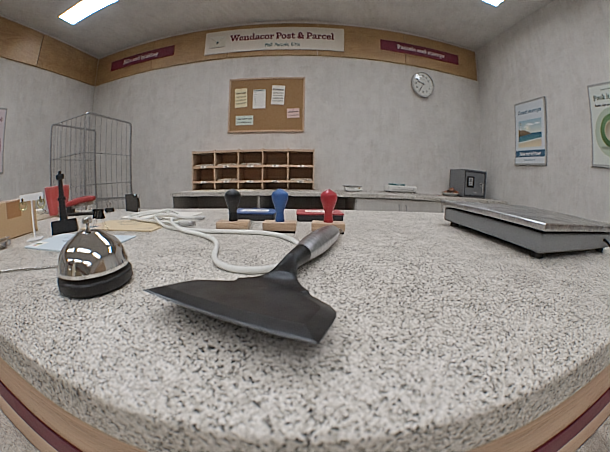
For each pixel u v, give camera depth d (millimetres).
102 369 93
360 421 88
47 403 117
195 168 2466
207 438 79
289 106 2624
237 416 88
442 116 2701
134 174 2677
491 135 2522
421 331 152
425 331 151
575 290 176
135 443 82
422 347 135
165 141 2633
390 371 117
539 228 272
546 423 138
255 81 2558
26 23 854
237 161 2474
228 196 423
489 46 2268
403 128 2716
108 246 181
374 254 325
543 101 1619
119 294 176
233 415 88
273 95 2595
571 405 140
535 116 1762
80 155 2385
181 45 2420
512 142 2169
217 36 2413
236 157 2687
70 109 2054
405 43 2509
